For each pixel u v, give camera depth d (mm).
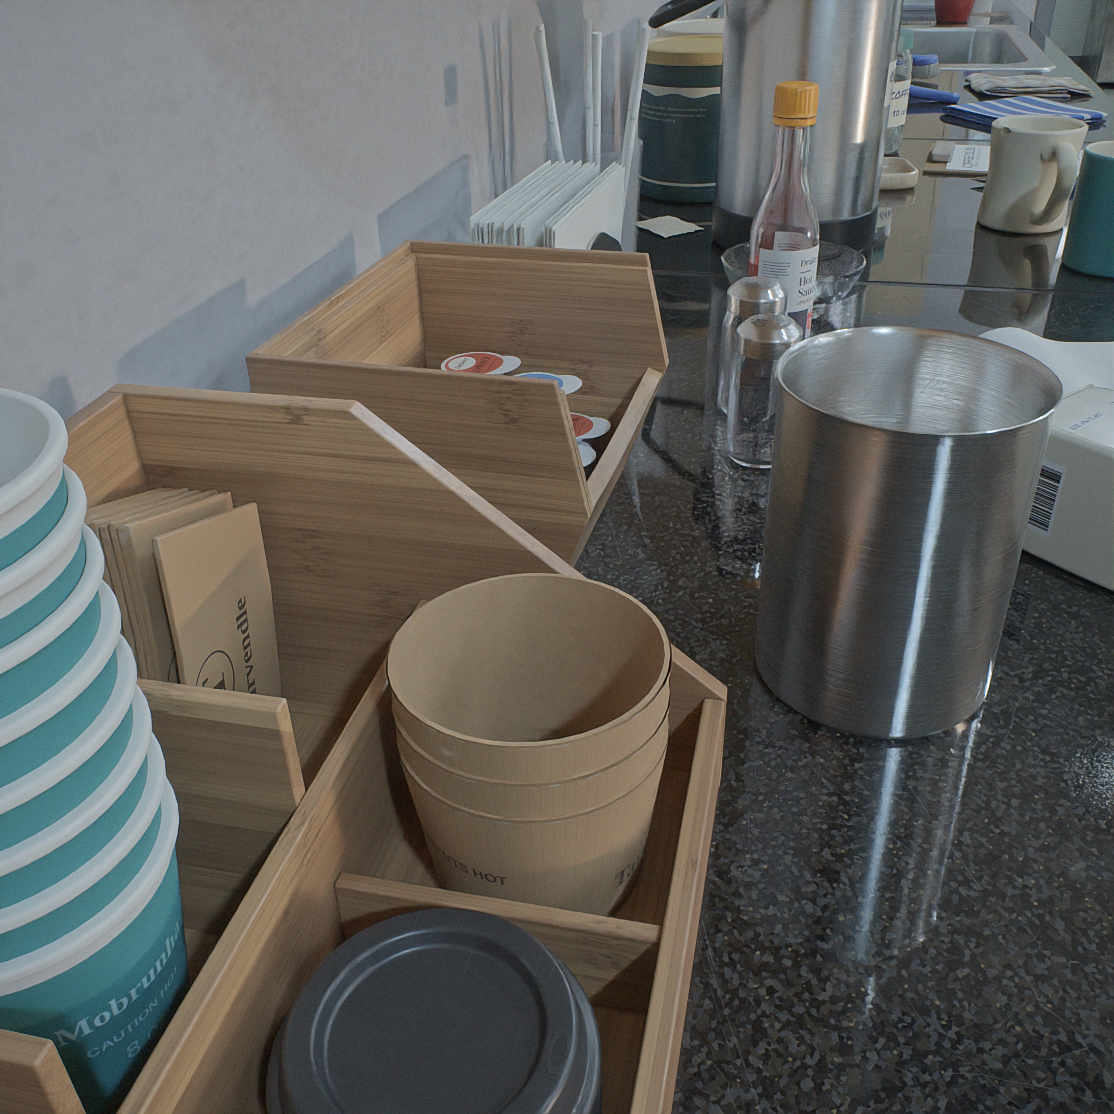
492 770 303
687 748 408
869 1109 307
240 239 495
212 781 315
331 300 518
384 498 379
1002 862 382
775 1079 315
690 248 1019
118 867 251
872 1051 322
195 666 355
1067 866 379
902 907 366
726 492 615
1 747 215
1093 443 501
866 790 413
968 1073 315
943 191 1172
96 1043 268
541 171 745
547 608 373
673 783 410
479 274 592
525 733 397
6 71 347
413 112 676
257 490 390
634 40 1324
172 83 433
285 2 511
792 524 414
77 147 383
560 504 453
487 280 592
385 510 381
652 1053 275
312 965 318
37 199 367
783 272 715
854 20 867
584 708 386
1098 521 509
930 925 360
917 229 1052
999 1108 306
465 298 602
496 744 297
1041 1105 307
